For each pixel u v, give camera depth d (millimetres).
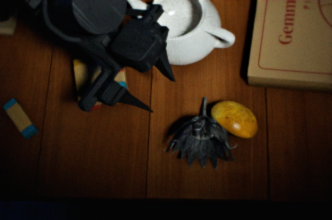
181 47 722
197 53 735
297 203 688
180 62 750
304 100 723
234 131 671
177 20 806
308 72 694
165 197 719
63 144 784
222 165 717
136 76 796
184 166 729
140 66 494
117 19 476
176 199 722
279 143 710
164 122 759
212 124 659
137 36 497
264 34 729
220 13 802
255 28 735
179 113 759
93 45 538
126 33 504
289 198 681
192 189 715
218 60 774
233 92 751
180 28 801
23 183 776
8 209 1574
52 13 499
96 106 779
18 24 883
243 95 746
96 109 791
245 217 1407
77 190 753
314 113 713
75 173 763
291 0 738
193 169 724
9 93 838
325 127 703
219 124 679
